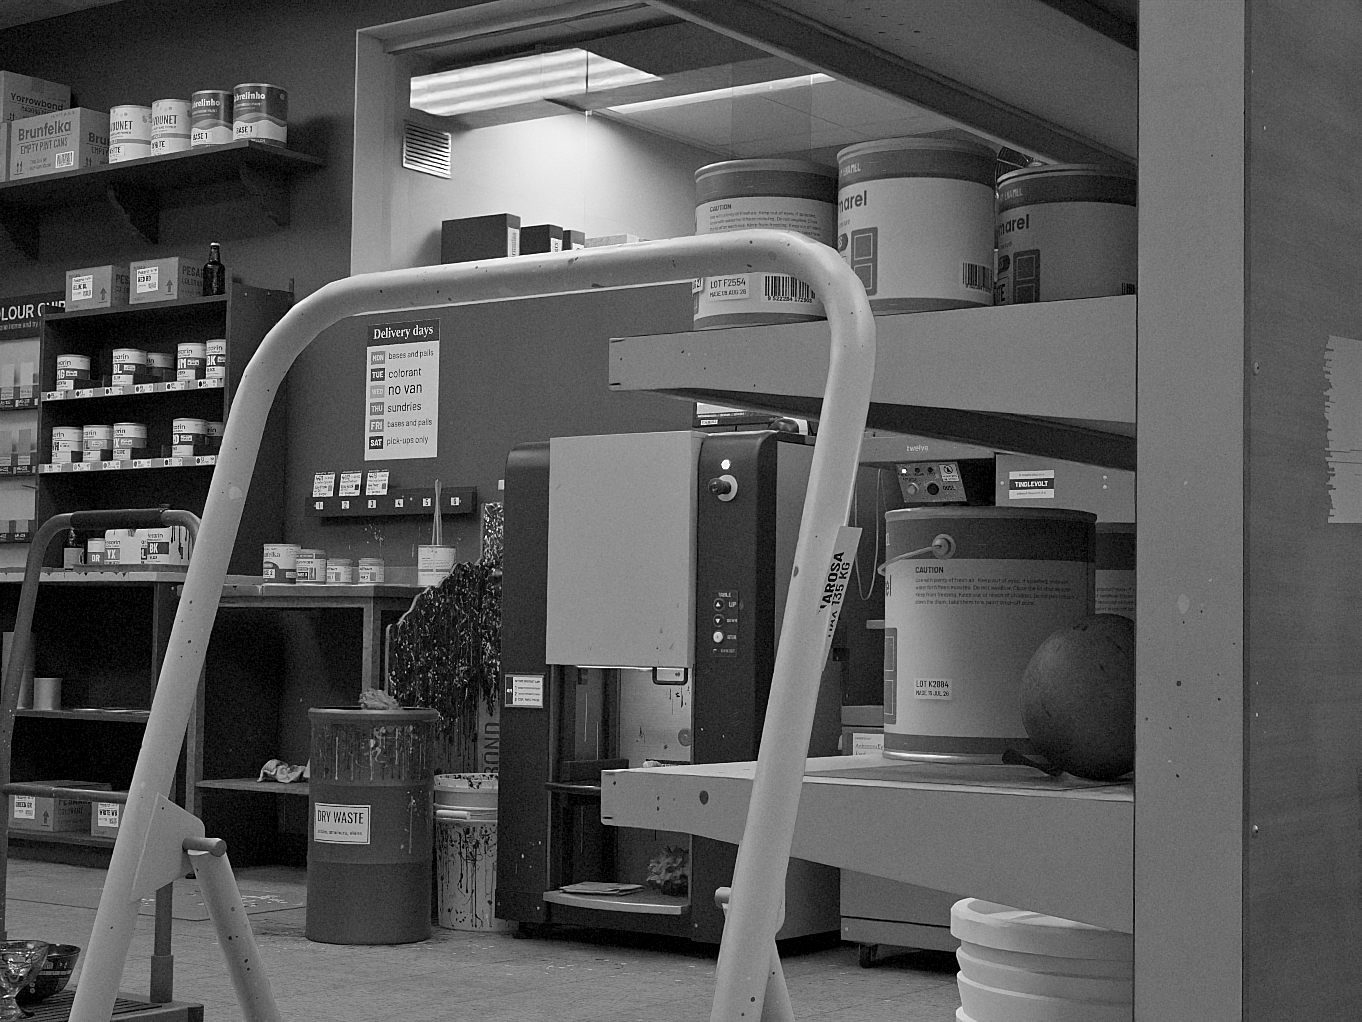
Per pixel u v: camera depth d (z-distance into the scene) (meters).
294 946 5.175
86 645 7.559
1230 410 1.274
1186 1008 1.270
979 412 1.967
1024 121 2.058
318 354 7.047
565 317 6.460
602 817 1.542
